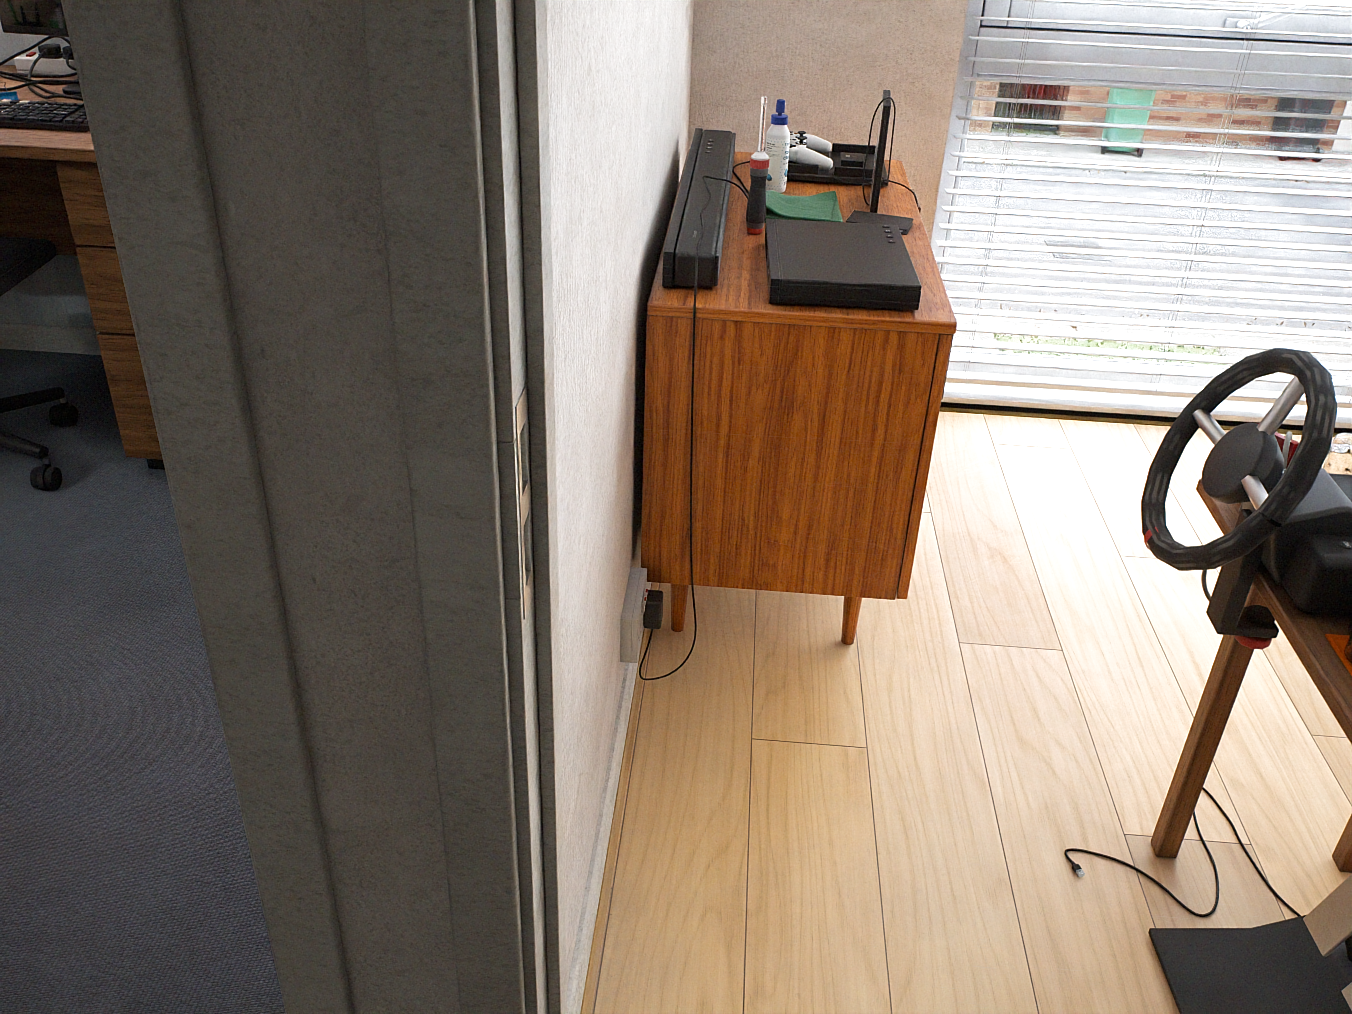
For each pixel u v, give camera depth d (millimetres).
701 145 2277
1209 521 2597
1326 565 1187
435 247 586
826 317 1696
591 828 1601
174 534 2407
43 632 2117
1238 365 1283
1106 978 1564
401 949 899
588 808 1543
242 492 673
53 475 2520
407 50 538
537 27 583
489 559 684
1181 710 2041
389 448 667
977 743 1950
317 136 577
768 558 1927
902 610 2268
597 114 1158
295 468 679
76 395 2934
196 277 605
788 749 1922
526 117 604
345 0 543
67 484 2563
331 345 636
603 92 1191
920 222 2089
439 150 561
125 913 1598
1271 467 1201
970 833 1778
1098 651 2178
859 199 2199
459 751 765
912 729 1974
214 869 1668
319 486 684
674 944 1586
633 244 1613
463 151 560
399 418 656
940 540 2491
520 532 696
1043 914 1651
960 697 2050
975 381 3011
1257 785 1888
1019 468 2778
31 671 2023
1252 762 1934
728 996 1520
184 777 1821
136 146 572
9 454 2667
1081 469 2784
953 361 2988
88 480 2581
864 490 1846
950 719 2000
